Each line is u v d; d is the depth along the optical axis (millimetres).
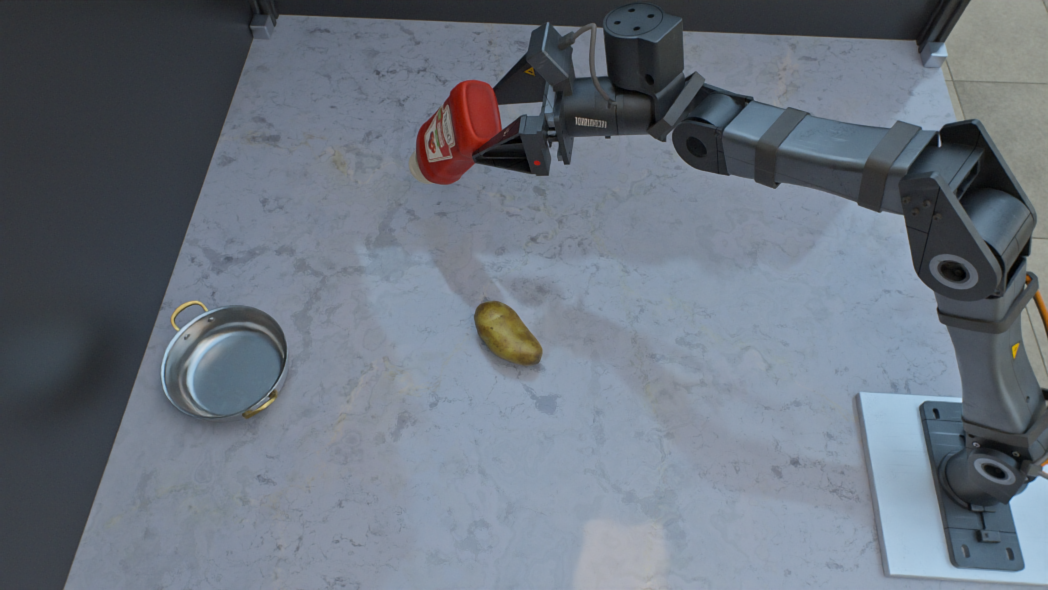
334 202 1051
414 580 803
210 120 1079
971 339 646
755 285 981
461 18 1223
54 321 762
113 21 834
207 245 1016
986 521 808
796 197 1051
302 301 972
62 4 748
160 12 930
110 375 865
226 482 856
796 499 843
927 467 848
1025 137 2237
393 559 814
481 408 899
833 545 818
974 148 585
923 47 1177
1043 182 2154
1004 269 577
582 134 786
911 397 889
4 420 698
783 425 886
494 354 934
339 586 800
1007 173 583
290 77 1171
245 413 852
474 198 1053
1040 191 2138
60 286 768
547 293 977
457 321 957
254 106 1141
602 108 757
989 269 569
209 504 844
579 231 1025
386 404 902
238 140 1108
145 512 840
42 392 749
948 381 913
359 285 984
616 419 891
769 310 963
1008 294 606
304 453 872
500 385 913
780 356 931
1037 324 1928
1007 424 689
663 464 864
